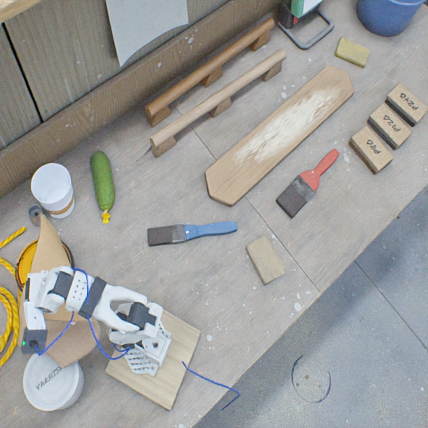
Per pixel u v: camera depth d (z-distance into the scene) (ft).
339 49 4.341
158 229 3.493
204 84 4.083
